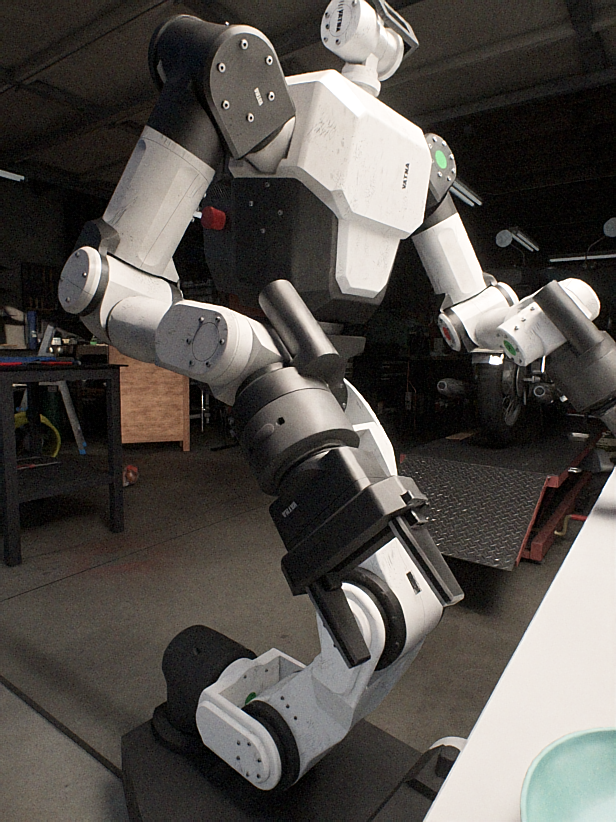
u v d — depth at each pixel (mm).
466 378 9820
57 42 2302
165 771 951
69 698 1392
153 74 610
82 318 608
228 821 853
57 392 4925
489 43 2258
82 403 5038
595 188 4927
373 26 664
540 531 2455
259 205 696
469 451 2473
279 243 689
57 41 2293
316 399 392
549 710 302
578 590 456
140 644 1650
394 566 711
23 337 5459
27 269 5412
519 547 1733
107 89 2731
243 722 861
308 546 360
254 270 736
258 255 722
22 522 2753
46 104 2915
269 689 924
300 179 640
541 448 2590
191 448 4852
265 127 588
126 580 2098
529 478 2035
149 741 1023
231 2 2023
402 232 752
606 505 715
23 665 1530
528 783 220
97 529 2671
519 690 319
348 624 361
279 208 673
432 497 2062
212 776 942
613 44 2270
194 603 1921
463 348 938
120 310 560
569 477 3246
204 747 993
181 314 450
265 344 420
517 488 1998
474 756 266
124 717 1325
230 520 2852
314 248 674
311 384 403
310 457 378
